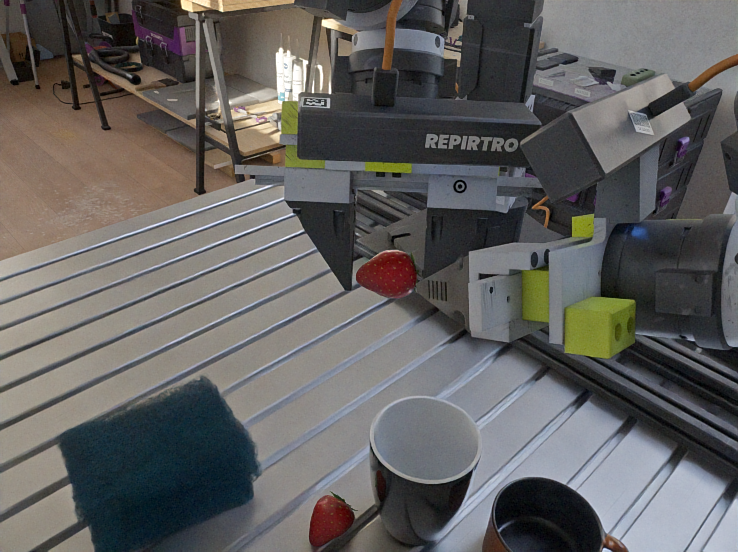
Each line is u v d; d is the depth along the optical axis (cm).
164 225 89.0
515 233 76.6
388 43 29.1
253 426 58.3
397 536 48.0
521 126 30.9
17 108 340.7
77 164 283.8
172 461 45.7
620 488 54.2
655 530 50.9
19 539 47.9
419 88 36.3
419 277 74.3
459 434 48.6
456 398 62.5
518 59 60.8
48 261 80.2
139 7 295.9
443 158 31.5
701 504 53.2
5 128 316.0
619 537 51.5
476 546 49.0
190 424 49.2
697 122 148.6
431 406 49.0
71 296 74.0
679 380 65.0
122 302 73.5
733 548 49.8
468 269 27.9
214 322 71.2
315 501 51.8
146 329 69.5
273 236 87.7
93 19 410.2
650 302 27.6
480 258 27.4
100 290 75.9
